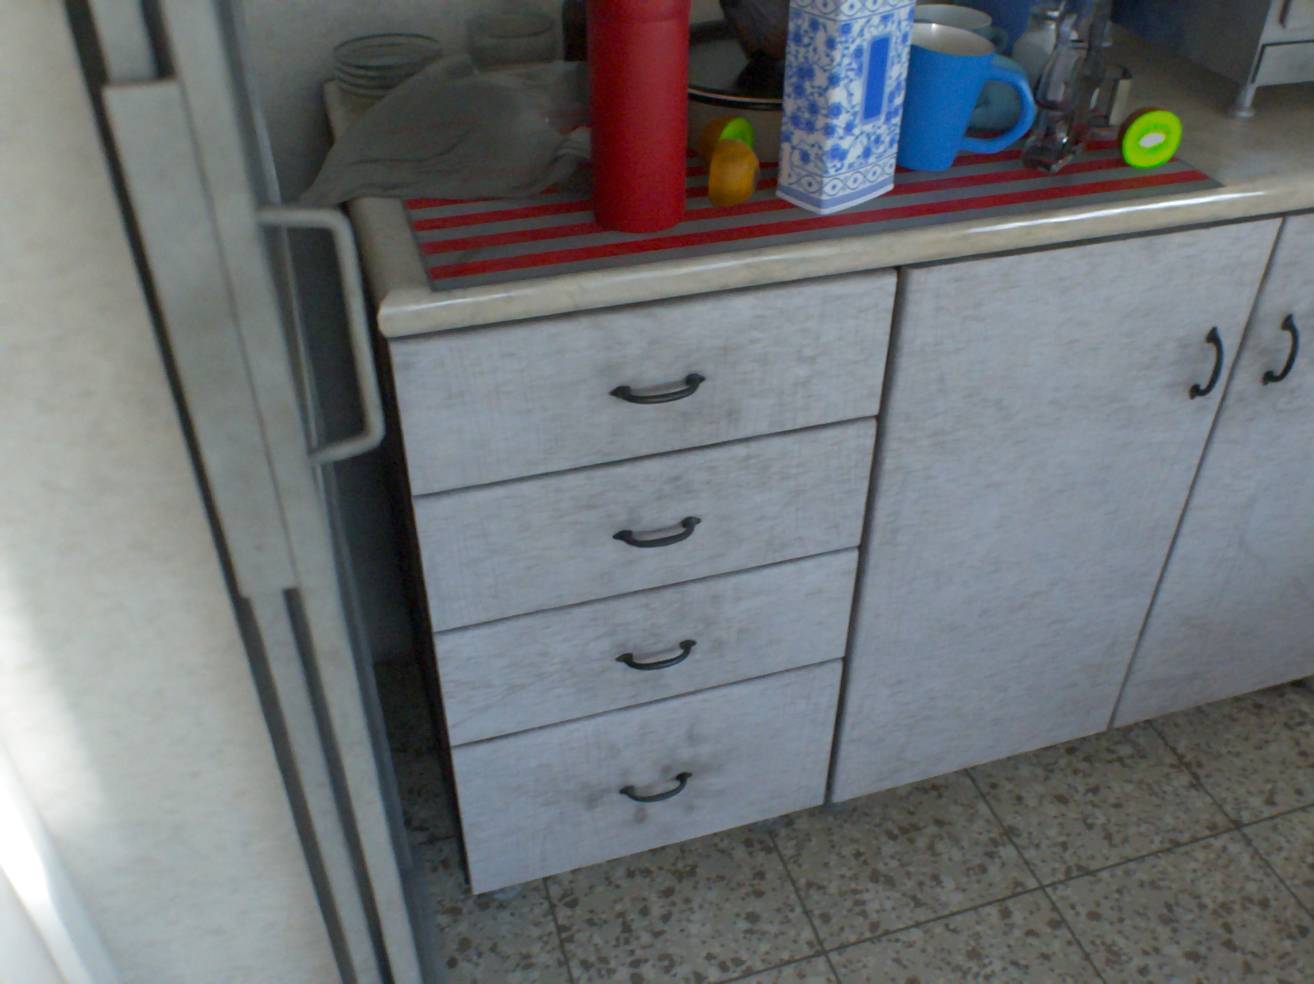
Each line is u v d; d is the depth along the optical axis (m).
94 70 0.480
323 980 0.820
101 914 0.715
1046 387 1.163
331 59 1.275
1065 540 1.310
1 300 0.485
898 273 1.052
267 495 0.529
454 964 1.403
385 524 1.655
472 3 1.286
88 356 0.511
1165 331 1.168
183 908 0.734
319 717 0.661
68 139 0.458
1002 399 1.154
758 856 1.528
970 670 1.397
